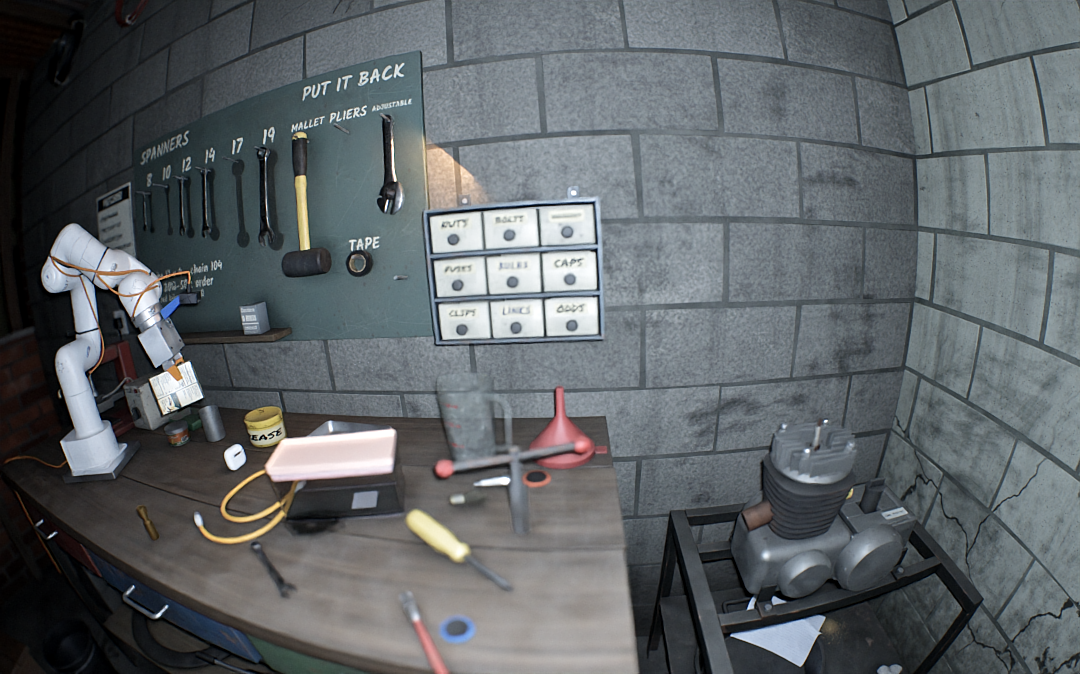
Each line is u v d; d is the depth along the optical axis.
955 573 0.467
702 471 0.949
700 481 0.957
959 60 0.455
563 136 0.801
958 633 0.394
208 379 1.034
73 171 0.921
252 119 0.820
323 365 0.976
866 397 0.863
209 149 0.847
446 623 0.399
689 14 0.701
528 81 0.776
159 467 0.682
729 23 0.695
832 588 0.857
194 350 1.016
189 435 0.818
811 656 0.645
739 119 0.751
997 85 0.375
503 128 0.805
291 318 0.933
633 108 0.770
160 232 0.917
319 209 0.862
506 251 0.713
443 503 0.635
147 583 0.397
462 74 0.782
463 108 0.801
